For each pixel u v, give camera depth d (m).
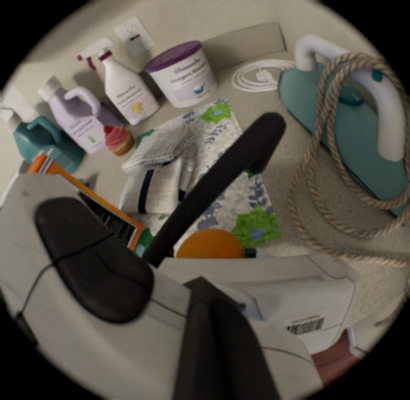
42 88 0.325
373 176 0.171
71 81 0.437
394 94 0.098
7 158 0.548
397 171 0.136
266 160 0.056
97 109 0.441
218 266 0.135
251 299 0.088
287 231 0.219
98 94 0.502
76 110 0.420
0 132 0.445
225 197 0.271
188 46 0.361
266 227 0.228
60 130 0.503
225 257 0.175
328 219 0.198
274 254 0.212
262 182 0.261
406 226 0.147
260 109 0.342
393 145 0.125
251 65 0.443
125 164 0.363
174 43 0.430
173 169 0.301
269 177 0.265
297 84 0.242
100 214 0.233
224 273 0.124
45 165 0.165
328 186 0.223
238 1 0.335
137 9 0.320
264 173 0.271
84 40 0.348
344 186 0.213
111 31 0.355
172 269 0.130
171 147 0.321
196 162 0.327
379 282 0.139
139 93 0.433
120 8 0.303
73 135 0.458
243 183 0.272
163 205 0.285
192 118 0.400
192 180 0.310
